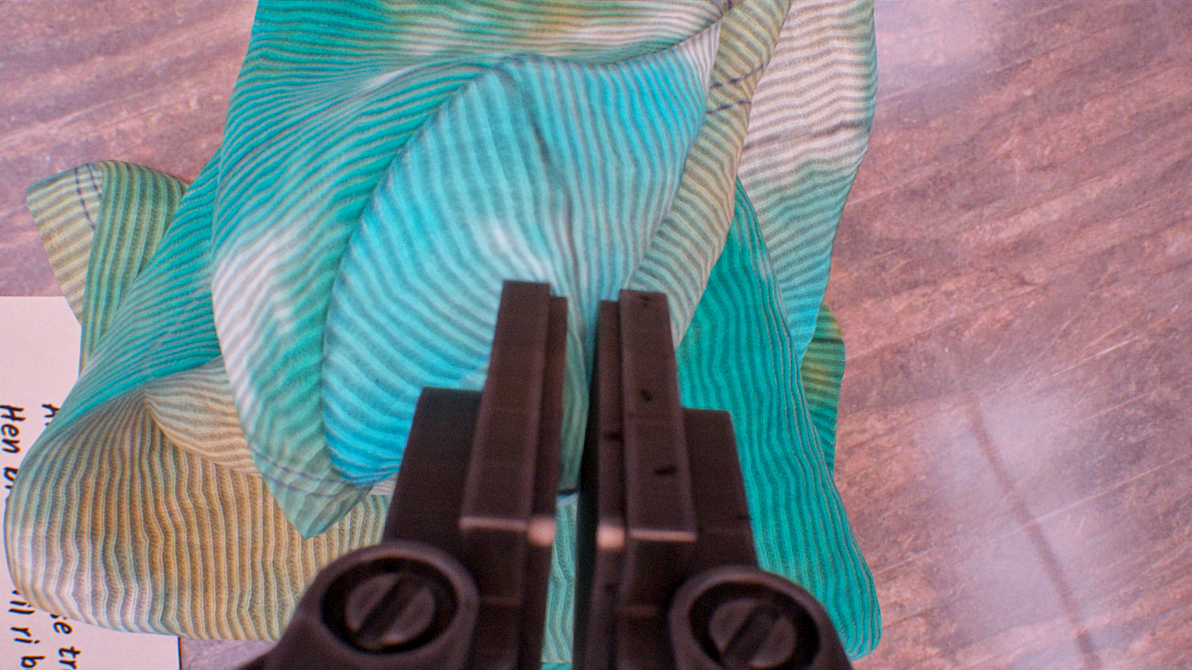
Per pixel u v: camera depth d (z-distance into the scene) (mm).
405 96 126
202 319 163
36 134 196
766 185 213
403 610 70
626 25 161
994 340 232
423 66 133
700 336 183
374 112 127
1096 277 234
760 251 187
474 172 114
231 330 138
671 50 152
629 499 77
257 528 200
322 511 139
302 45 163
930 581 236
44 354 199
